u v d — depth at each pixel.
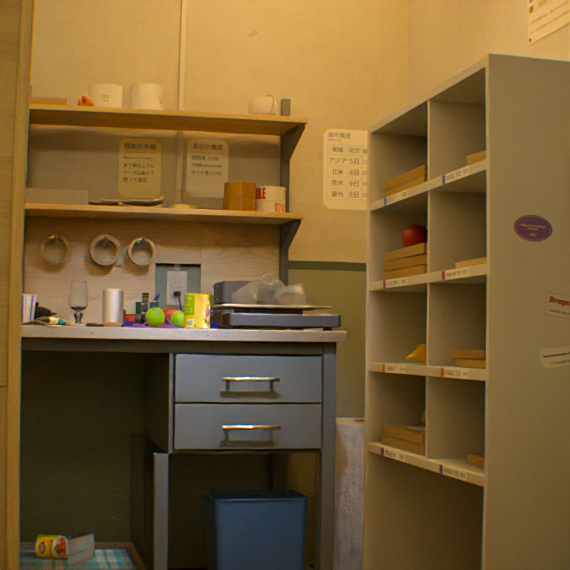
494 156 2.427
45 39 3.914
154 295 3.930
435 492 3.286
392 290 3.222
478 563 3.307
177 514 3.942
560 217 2.457
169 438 3.232
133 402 3.926
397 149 3.310
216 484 3.979
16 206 1.700
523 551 2.399
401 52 4.220
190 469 3.961
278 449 3.313
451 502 3.296
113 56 3.968
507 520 2.394
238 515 3.313
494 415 2.398
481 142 2.856
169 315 3.546
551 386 2.432
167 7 4.022
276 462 3.972
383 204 3.157
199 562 3.951
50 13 3.922
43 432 3.849
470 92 2.725
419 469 3.278
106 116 3.714
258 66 4.089
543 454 2.420
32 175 3.883
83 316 3.869
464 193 2.838
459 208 2.833
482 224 2.846
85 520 3.866
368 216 3.280
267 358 3.289
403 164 3.312
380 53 4.201
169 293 3.967
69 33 3.935
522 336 2.422
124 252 3.913
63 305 3.855
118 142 3.956
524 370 2.419
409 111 2.970
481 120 2.860
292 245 4.086
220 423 3.248
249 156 4.065
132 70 3.981
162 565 3.198
